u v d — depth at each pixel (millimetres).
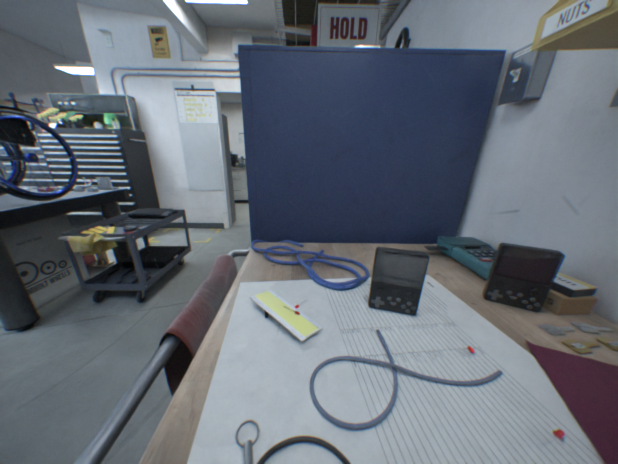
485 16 682
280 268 555
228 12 2546
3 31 3944
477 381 273
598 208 421
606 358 315
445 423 234
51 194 1608
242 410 243
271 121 641
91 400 1104
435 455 209
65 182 2980
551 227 498
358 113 636
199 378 278
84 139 2803
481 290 474
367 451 211
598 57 424
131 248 1644
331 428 228
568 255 467
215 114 3163
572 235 460
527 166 551
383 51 587
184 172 3445
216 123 3206
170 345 343
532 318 393
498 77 610
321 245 705
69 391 1145
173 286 2074
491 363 304
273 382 274
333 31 1058
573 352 324
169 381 401
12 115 1417
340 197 718
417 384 274
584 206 442
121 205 3092
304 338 328
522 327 371
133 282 1841
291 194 713
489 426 232
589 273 433
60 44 4293
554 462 205
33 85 4389
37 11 3122
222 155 3368
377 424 232
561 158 481
